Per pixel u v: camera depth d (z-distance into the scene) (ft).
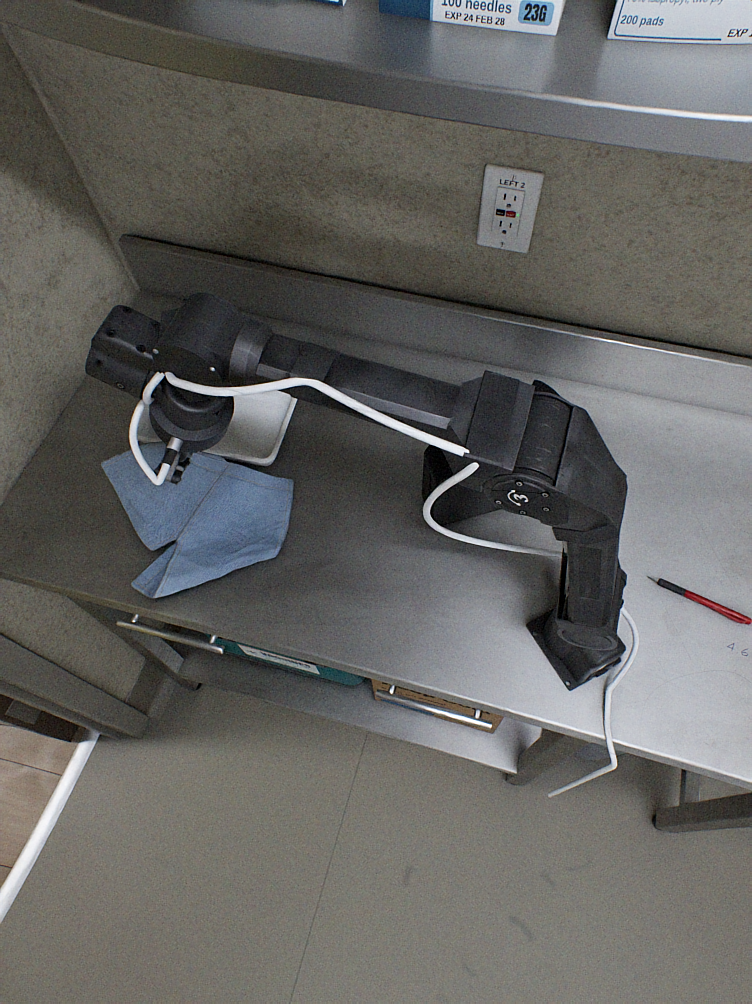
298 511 3.076
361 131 2.668
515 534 3.008
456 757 4.760
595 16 1.628
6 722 4.640
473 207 2.821
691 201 2.548
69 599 4.002
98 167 3.213
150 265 3.554
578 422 1.689
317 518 3.058
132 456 2.814
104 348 1.784
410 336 3.462
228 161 2.969
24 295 3.095
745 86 1.486
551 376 3.432
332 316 3.497
